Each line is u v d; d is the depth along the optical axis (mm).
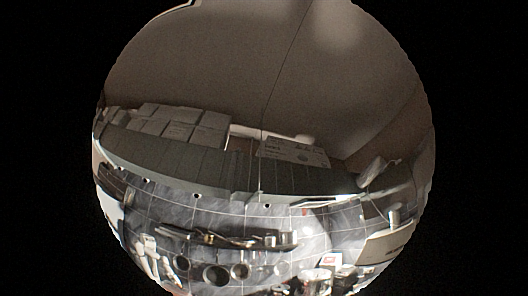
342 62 521
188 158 518
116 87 428
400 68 326
